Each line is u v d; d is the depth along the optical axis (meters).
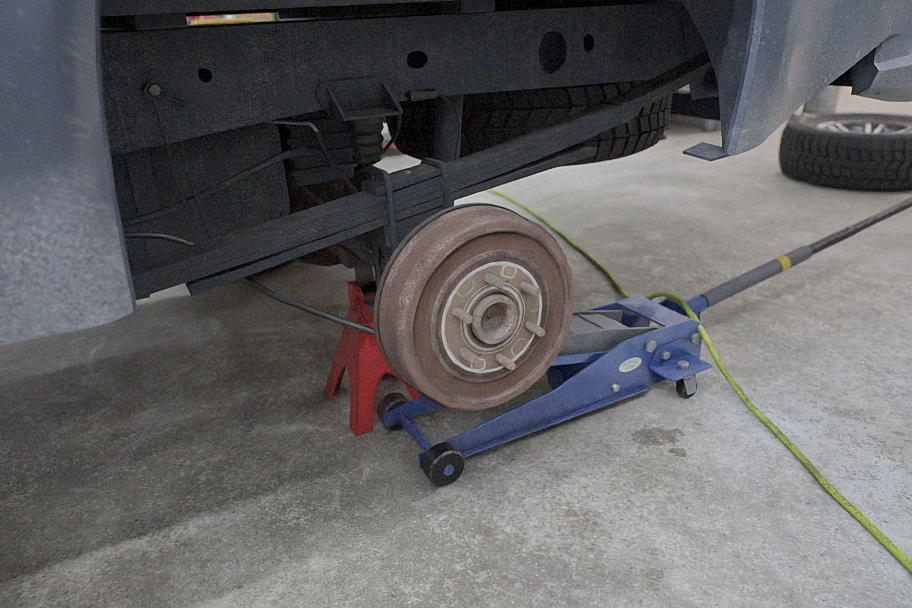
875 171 3.173
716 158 1.152
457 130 1.317
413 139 1.796
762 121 1.120
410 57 1.322
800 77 1.146
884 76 1.288
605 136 1.658
